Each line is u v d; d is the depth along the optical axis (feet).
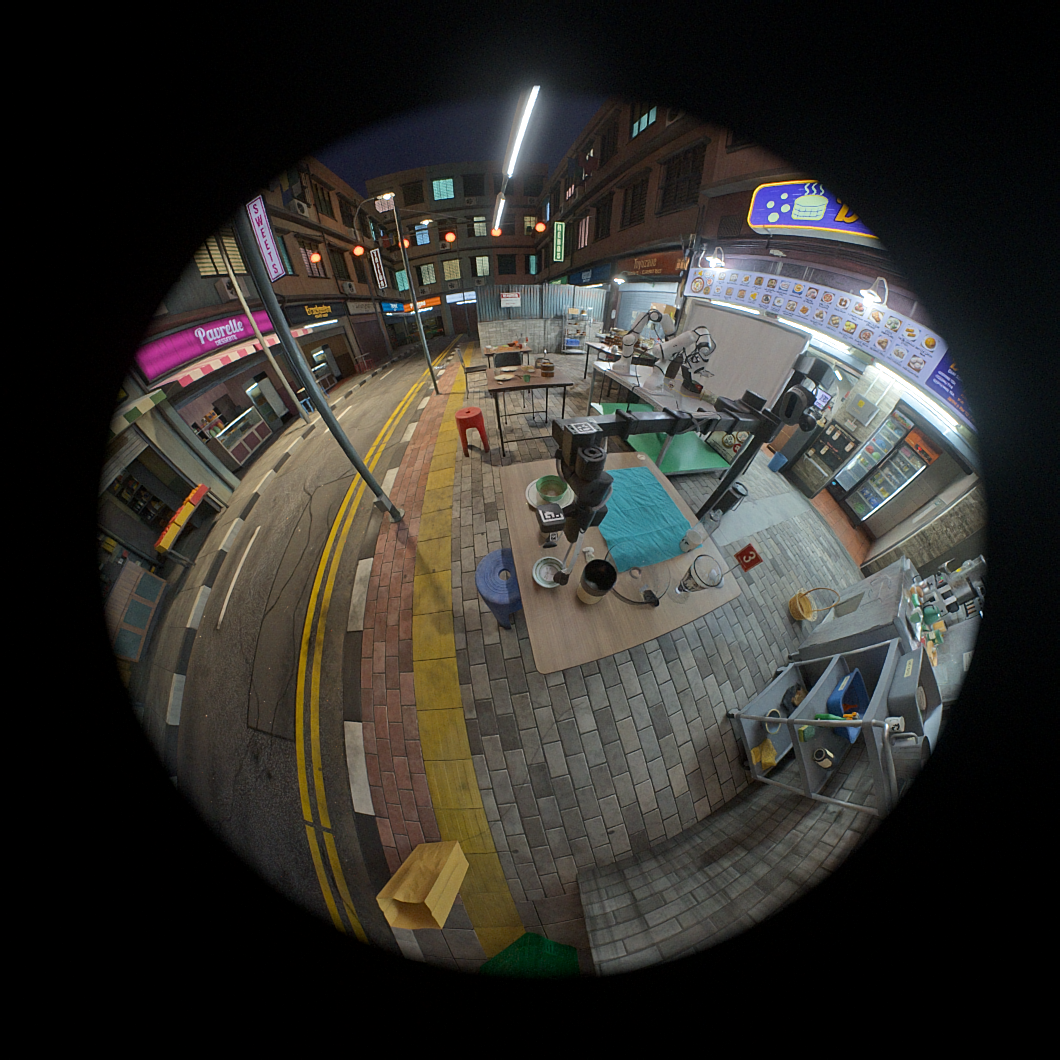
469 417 5.934
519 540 2.216
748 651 3.384
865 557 4.535
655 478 2.836
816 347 3.816
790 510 6.062
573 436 0.933
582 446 0.987
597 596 1.577
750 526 5.481
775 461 7.297
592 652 1.595
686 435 7.122
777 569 4.541
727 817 1.290
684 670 3.365
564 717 3.017
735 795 1.654
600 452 1.000
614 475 2.831
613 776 2.344
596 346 9.812
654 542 2.206
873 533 5.055
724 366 5.037
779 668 2.926
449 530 5.279
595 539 2.231
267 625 3.246
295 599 3.830
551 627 1.720
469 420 6.006
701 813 1.613
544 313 15.117
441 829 1.628
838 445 4.557
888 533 3.837
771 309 4.633
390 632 3.731
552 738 2.800
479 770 2.405
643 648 3.685
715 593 1.845
